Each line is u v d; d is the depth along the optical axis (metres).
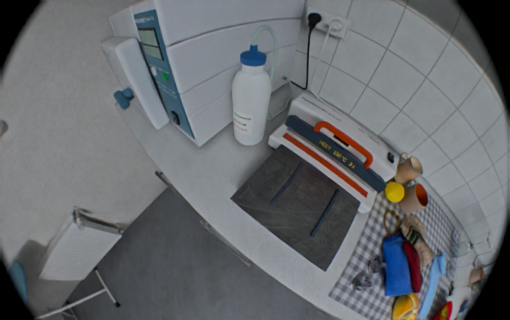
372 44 0.301
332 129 0.289
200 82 0.278
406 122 0.371
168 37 0.167
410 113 0.342
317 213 0.304
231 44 0.266
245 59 0.243
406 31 0.196
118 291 0.785
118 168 0.764
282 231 0.286
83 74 0.347
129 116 0.500
